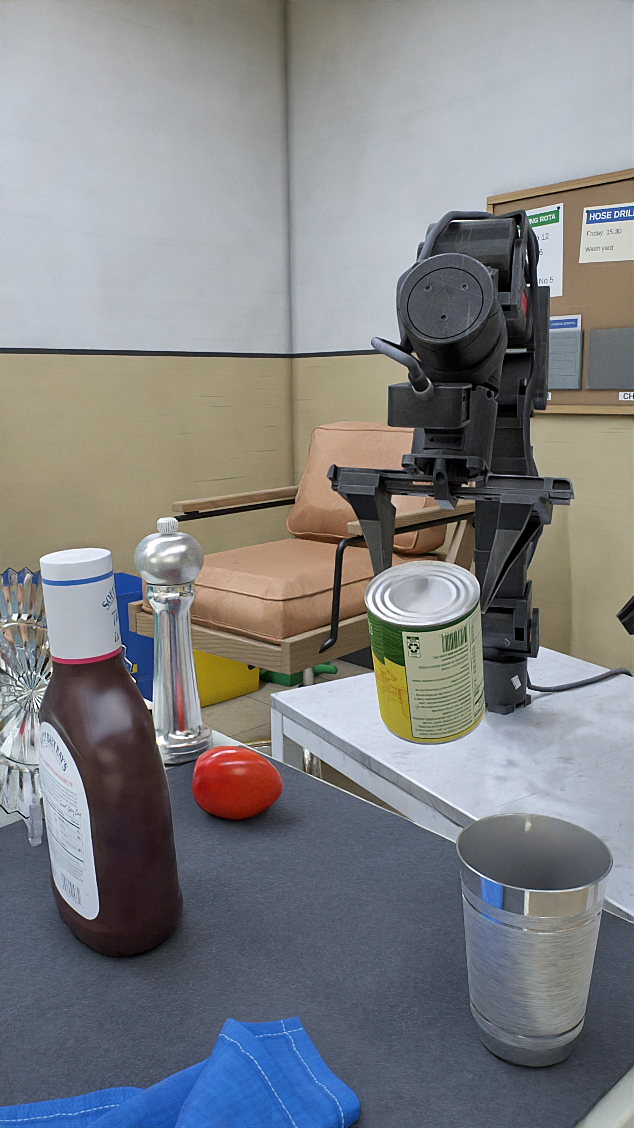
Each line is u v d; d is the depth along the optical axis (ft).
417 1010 1.563
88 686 1.659
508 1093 1.380
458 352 1.857
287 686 10.733
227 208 10.593
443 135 9.340
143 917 1.672
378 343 1.718
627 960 1.698
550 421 8.896
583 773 2.740
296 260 11.261
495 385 2.027
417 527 7.139
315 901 1.905
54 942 1.774
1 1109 1.354
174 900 1.720
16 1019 1.553
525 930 1.347
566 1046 1.421
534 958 1.357
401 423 1.779
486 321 1.804
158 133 9.835
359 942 1.758
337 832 2.202
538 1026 1.393
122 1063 1.450
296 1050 1.456
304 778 2.509
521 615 3.082
